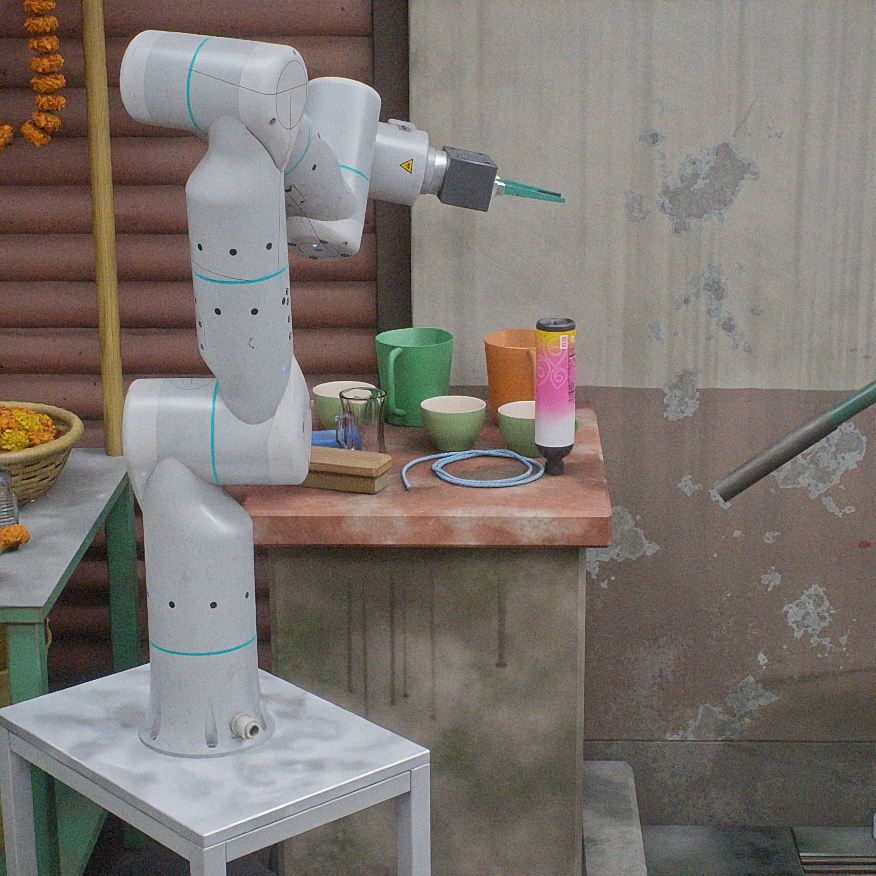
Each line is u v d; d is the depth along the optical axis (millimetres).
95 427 3214
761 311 3058
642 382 3094
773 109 2973
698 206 3017
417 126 2995
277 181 2107
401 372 2924
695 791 3282
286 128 2080
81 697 2469
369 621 2681
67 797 2982
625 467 3133
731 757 3264
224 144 2079
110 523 3087
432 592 2667
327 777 2249
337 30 3020
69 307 3146
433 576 2660
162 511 2241
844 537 3154
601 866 2913
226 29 3022
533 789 2742
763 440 3114
